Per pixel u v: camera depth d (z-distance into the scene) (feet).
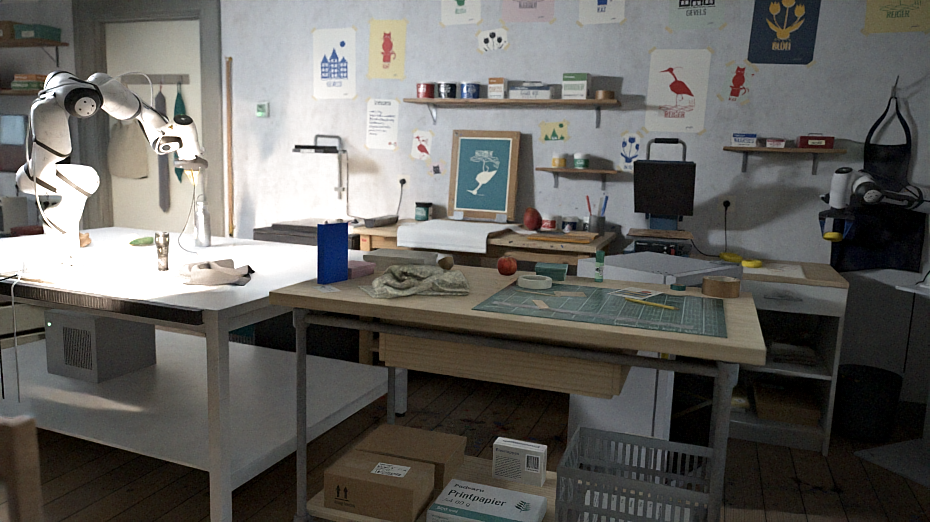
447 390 12.181
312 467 9.083
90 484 8.440
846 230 10.816
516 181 12.702
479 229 11.590
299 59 14.236
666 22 11.715
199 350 11.440
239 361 10.930
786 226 11.489
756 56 11.307
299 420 6.348
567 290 6.562
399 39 13.417
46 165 7.766
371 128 13.873
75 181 8.003
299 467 6.417
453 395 11.941
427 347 5.901
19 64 16.932
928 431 9.620
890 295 11.096
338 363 10.996
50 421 8.371
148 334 10.483
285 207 14.825
